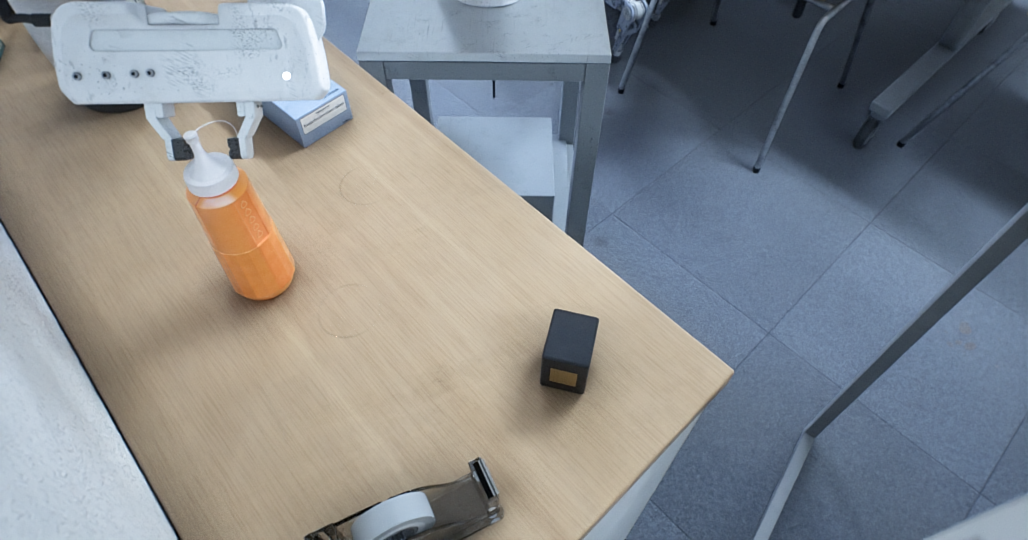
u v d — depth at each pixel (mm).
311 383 574
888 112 1743
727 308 1514
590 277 652
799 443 1285
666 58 2118
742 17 2280
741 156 1836
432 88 1997
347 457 533
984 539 130
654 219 1681
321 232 682
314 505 509
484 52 937
